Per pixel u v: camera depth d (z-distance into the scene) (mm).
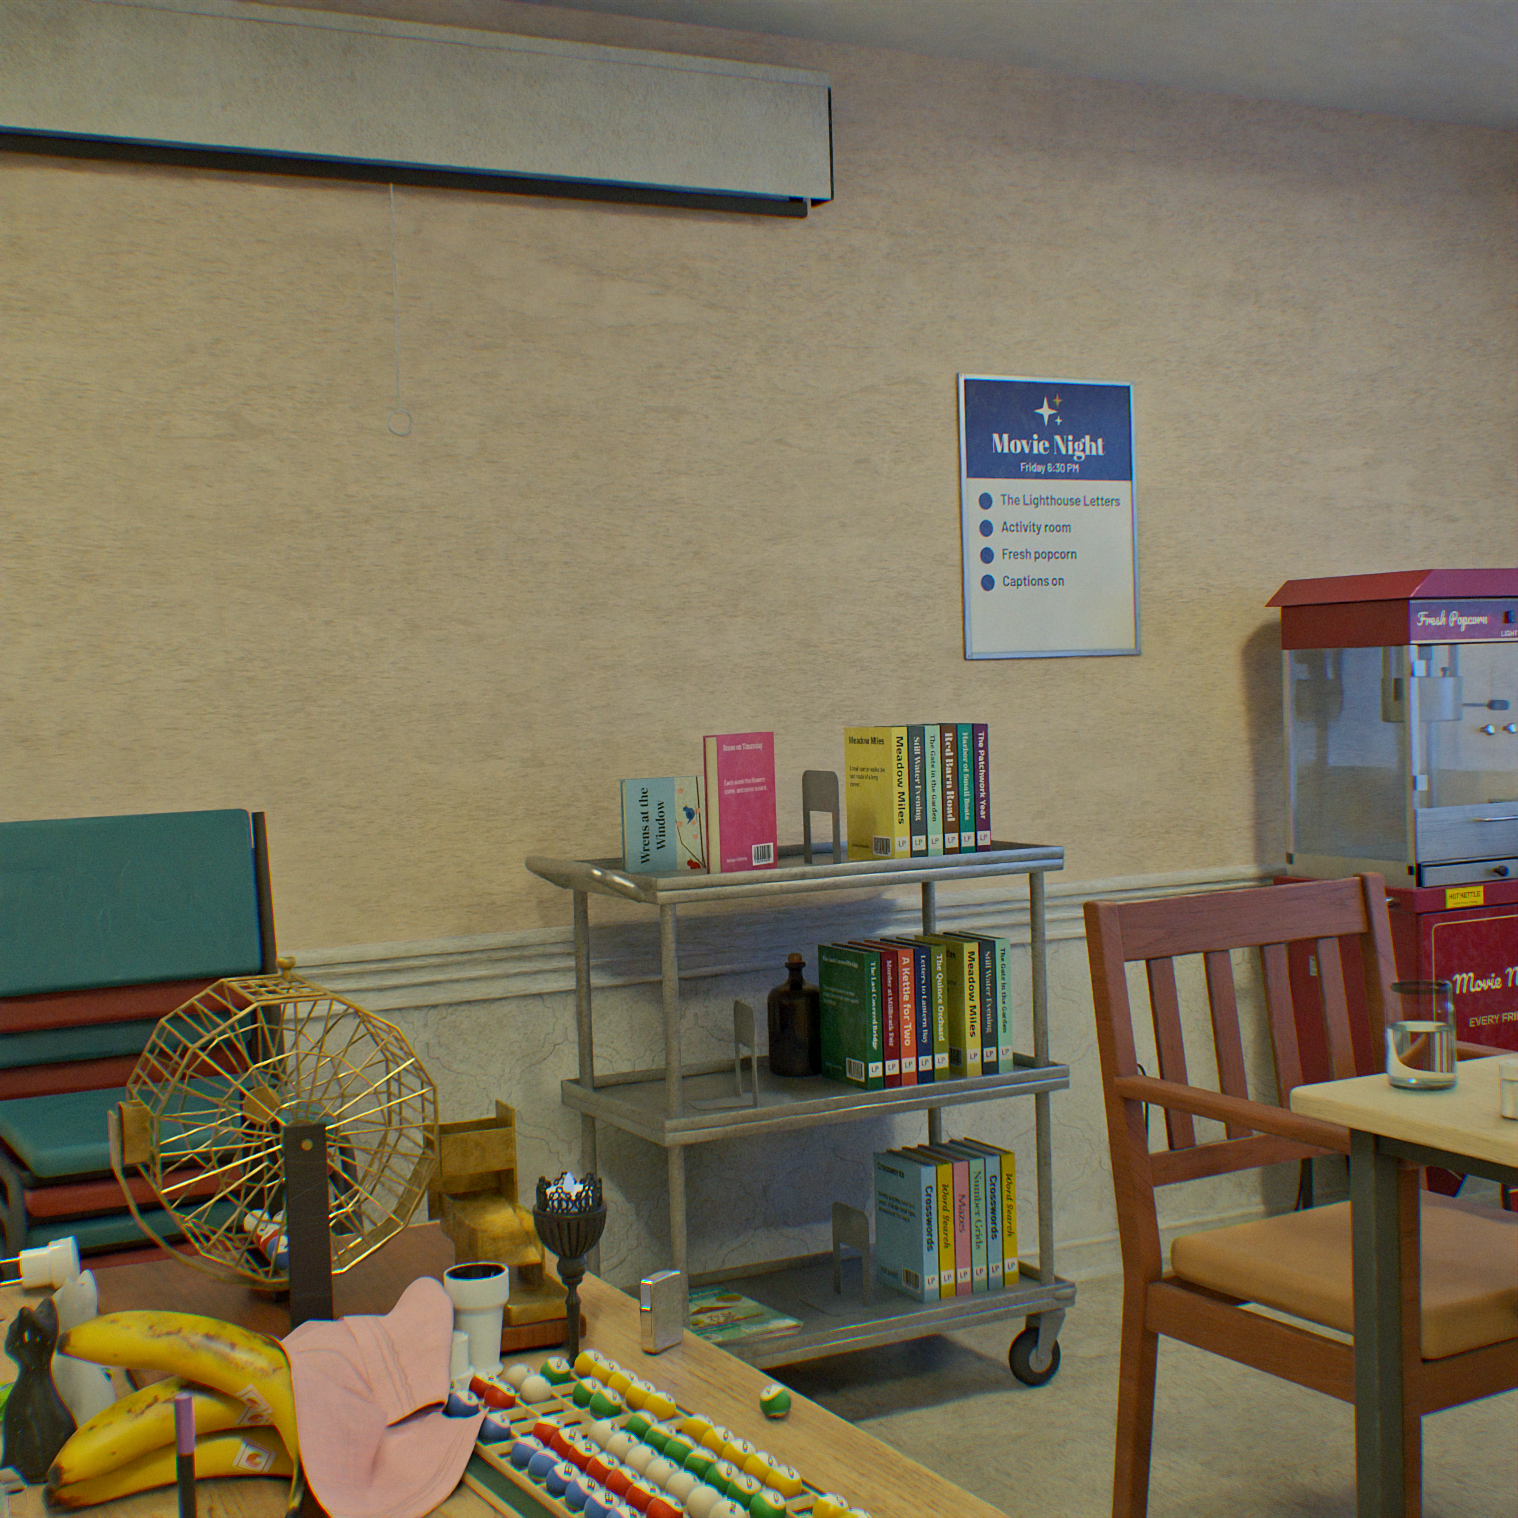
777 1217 4014
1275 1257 2813
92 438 3405
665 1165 3902
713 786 3502
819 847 3931
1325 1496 3181
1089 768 4338
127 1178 2738
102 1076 3195
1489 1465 3282
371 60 3520
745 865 3550
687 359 3896
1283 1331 2707
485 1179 1802
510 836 3751
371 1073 3637
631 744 3857
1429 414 4758
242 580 3521
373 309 3617
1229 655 4503
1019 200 4231
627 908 3860
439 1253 1829
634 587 3854
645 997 3877
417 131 3559
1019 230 4233
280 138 3452
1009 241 4222
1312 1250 2840
